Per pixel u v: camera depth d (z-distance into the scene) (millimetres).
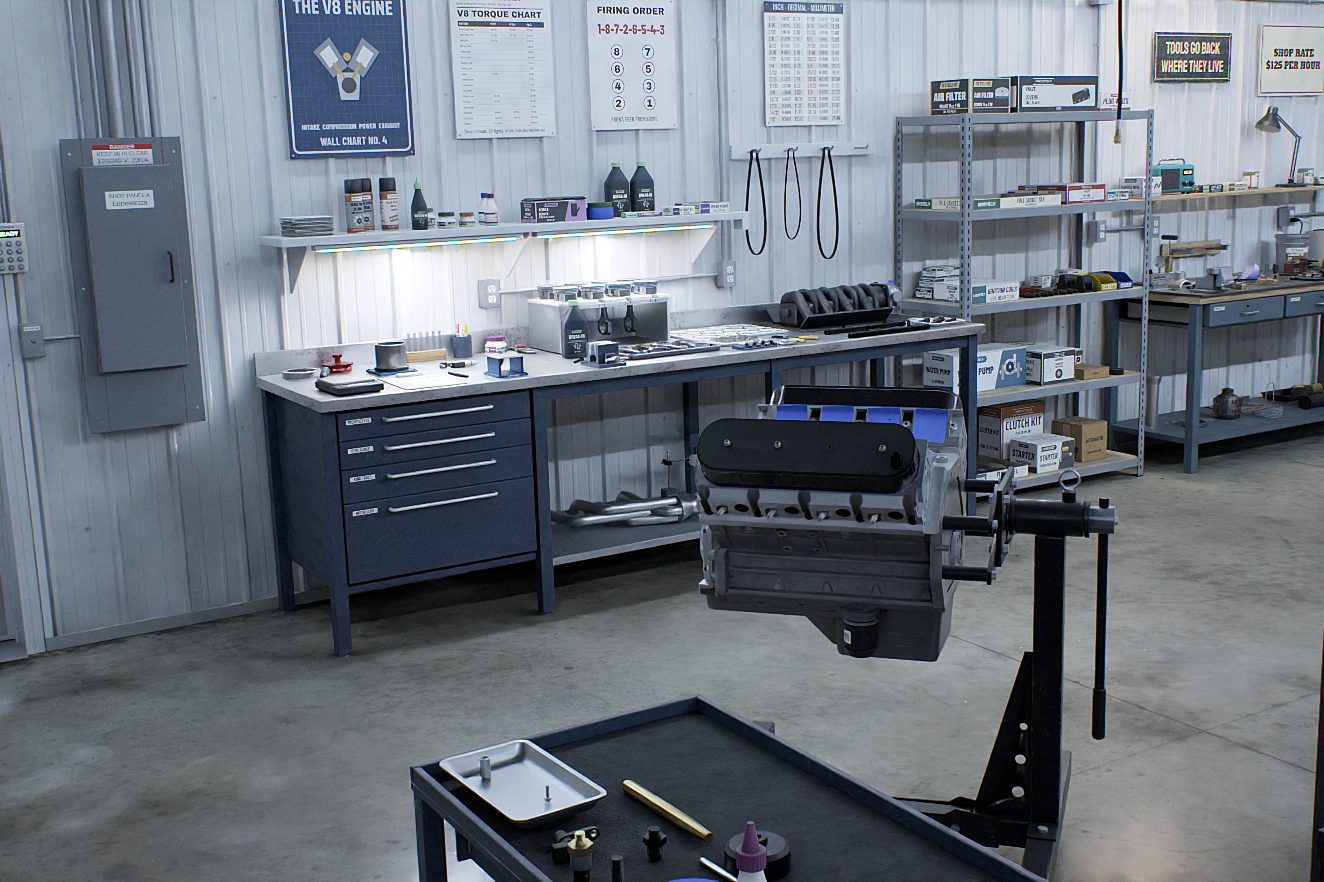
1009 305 6990
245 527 5745
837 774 2022
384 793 4124
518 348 6148
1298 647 5055
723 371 5924
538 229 5897
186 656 5318
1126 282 7415
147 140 5252
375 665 5162
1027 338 7748
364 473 5184
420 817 2084
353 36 5668
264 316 5667
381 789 4151
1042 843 3322
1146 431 7867
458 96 5923
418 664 5159
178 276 5333
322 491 5164
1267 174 8576
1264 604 5523
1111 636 5224
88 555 5460
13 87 5104
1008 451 7502
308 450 5357
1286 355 8905
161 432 5532
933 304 7025
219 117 5476
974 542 6491
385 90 5764
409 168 5884
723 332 6438
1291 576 5857
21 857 3809
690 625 5487
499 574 6227
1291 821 3790
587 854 1763
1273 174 8603
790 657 5113
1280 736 4321
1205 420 7977
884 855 1831
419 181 5913
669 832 1911
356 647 5358
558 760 2065
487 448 5417
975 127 7378
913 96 7143
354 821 3956
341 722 4652
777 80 6700
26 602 5359
